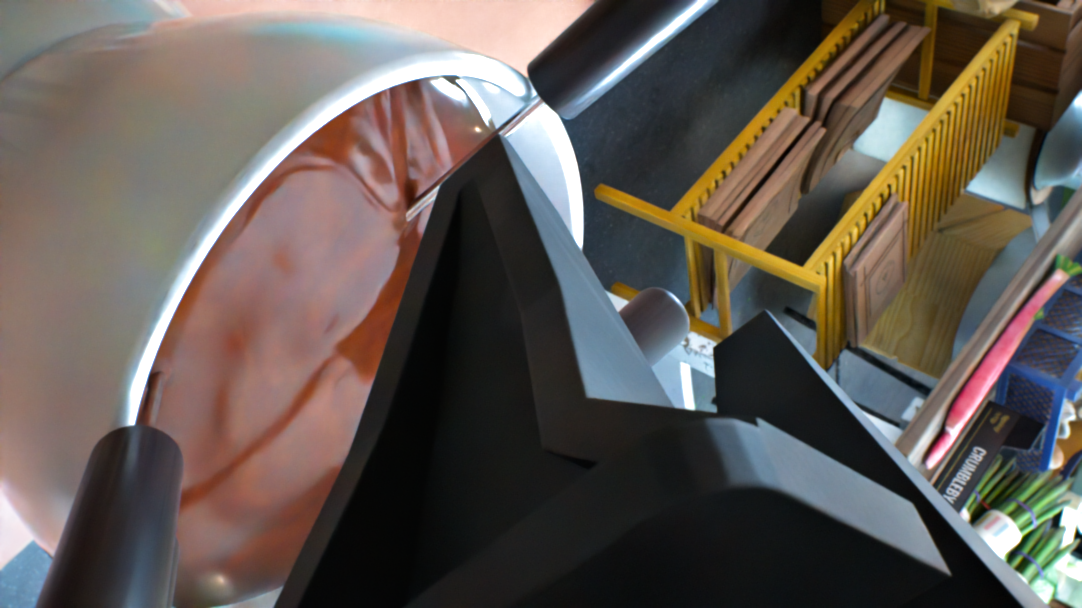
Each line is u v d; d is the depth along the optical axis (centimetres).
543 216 14.2
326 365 25.3
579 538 8.2
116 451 18.1
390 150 24.4
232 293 22.5
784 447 8.6
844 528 8.7
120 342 19.1
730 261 252.3
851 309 239.9
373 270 25.3
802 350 19.5
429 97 24.6
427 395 14.1
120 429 18.7
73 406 19.6
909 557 9.3
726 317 249.1
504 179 14.9
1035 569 222.3
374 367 26.5
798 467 8.6
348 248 24.5
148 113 20.5
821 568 9.0
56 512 20.6
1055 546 224.5
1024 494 218.1
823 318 236.1
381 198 24.6
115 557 15.6
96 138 20.7
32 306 20.2
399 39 22.0
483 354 14.1
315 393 25.4
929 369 344.6
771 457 8.3
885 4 284.3
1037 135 300.8
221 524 24.7
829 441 18.6
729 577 8.8
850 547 8.9
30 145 21.8
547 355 11.7
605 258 261.1
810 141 249.7
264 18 22.5
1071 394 216.3
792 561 8.8
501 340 14.0
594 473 8.3
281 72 20.6
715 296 258.2
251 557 25.7
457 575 8.7
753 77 281.8
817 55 262.9
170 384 22.1
